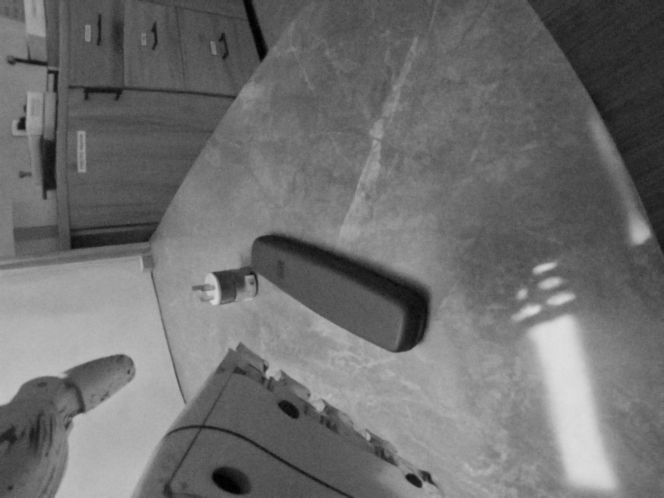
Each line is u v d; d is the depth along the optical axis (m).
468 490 0.231
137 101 1.062
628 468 0.151
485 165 0.210
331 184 0.314
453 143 0.225
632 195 0.146
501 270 0.210
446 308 0.241
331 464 0.069
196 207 0.539
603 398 0.161
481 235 0.218
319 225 0.331
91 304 0.674
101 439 0.586
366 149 0.281
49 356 0.585
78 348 0.629
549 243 0.185
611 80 0.627
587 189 0.165
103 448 0.579
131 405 0.660
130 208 0.952
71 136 0.890
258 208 0.405
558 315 0.183
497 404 0.215
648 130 0.589
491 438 0.218
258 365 0.121
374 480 0.073
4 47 1.371
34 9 1.181
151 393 0.697
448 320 0.241
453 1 0.205
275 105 0.364
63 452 0.064
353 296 0.274
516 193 0.198
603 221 0.160
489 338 0.218
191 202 0.553
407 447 0.275
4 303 0.560
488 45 0.195
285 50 0.344
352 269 0.286
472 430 0.229
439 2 0.213
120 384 0.102
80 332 0.641
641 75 0.584
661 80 0.563
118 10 1.111
